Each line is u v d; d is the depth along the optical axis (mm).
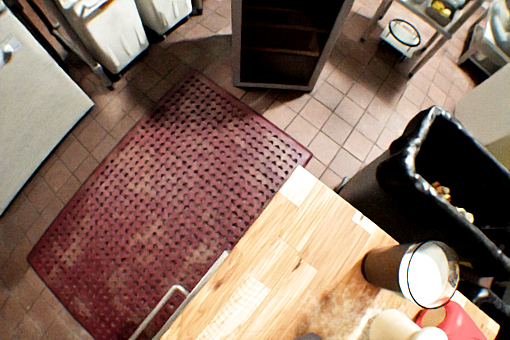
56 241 1167
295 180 439
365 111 1523
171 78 1492
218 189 1308
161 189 1286
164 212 1267
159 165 1320
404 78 1634
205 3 1698
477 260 589
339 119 1490
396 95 1583
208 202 1286
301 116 1478
